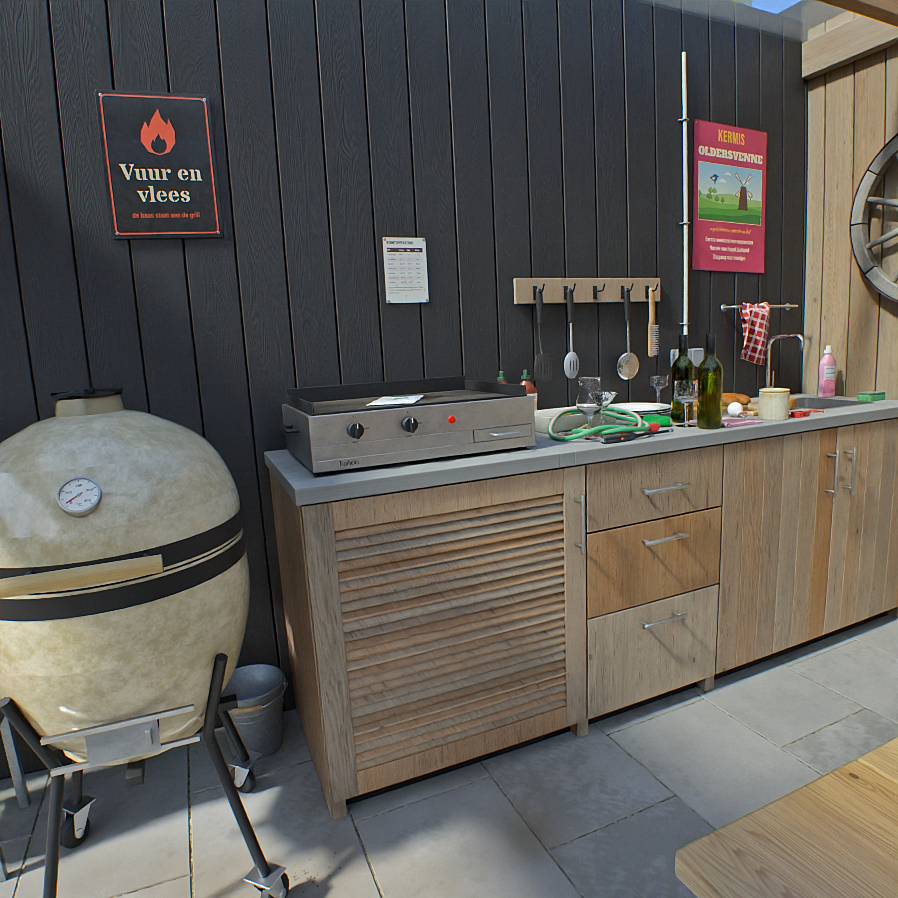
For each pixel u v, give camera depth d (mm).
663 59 2309
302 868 1417
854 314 2581
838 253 2613
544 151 2166
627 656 1858
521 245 2181
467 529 1590
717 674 2123
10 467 1031
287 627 1988
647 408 2342
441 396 1841
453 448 1621
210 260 1791
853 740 1746
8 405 1638
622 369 2361
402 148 1967
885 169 2344
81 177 1630
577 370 2281
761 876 477
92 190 1645
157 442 1147
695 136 2414
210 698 1218
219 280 1808
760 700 1982
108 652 1041
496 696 1698
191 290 1782
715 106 2438
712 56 2400
